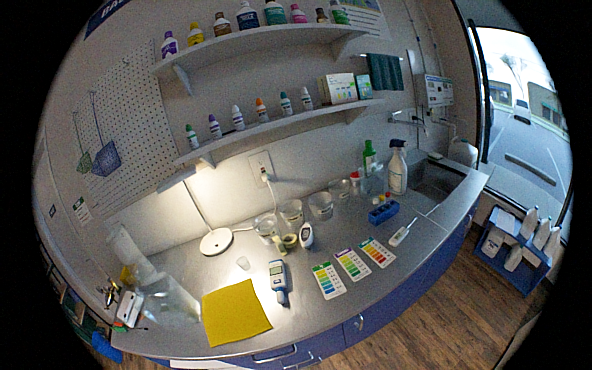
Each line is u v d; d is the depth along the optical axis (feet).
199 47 1.091
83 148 1.035
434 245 1.395
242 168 2.347
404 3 1.868
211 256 2.008
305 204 2.665
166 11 0.948
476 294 2.174
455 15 1.502
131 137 1.506
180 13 1.090
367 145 2.673
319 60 2.153
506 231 1.975
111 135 1.315
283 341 0.991
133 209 1.834
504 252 2.333
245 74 1.907
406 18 2.193
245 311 1.276
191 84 1.685
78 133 0.881
